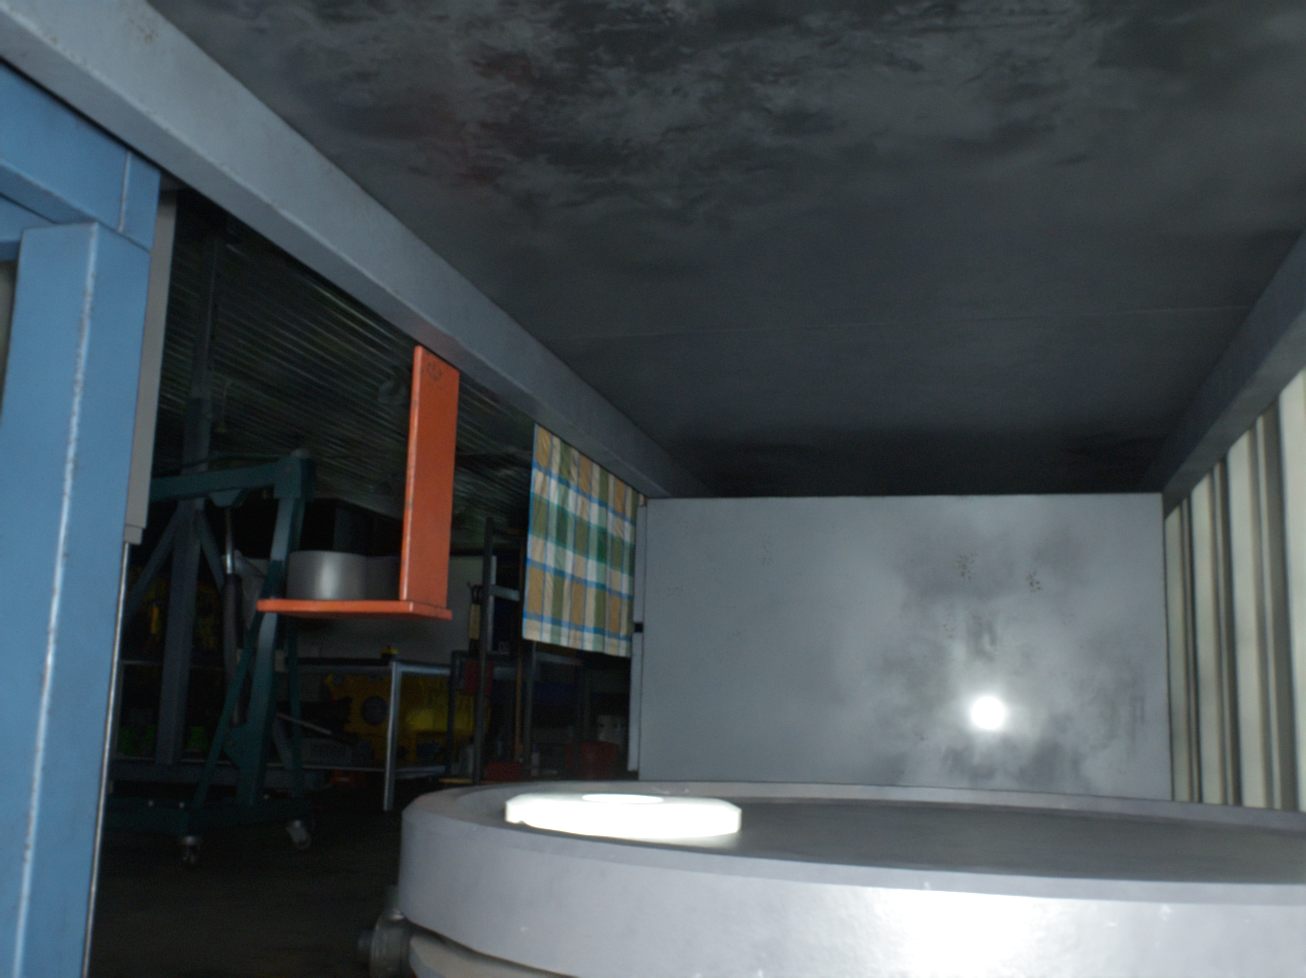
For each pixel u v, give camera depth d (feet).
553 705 38.182
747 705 4.709
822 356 3.530
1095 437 4.411
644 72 1.996
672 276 2.923
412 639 27.940
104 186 2.250
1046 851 1.070
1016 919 0.706
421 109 2.143
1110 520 4.498
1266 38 1.843
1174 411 4.016
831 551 4.725
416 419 2.926
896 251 2.723
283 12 1.855
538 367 3.441
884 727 4.574
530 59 1.967
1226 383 3.306
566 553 4.346
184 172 2.023
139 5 1.807
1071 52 1.897
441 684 31.824
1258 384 3.056
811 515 4.766
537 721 40.777
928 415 4.171
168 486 16.820
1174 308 3.034
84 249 2.227
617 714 39.489
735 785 1.620
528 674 21.268
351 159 2.349
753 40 1.891
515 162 2.339
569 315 3.236
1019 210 2.485
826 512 4.754
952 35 1.860
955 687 4.535
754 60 1.949
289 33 1.913
